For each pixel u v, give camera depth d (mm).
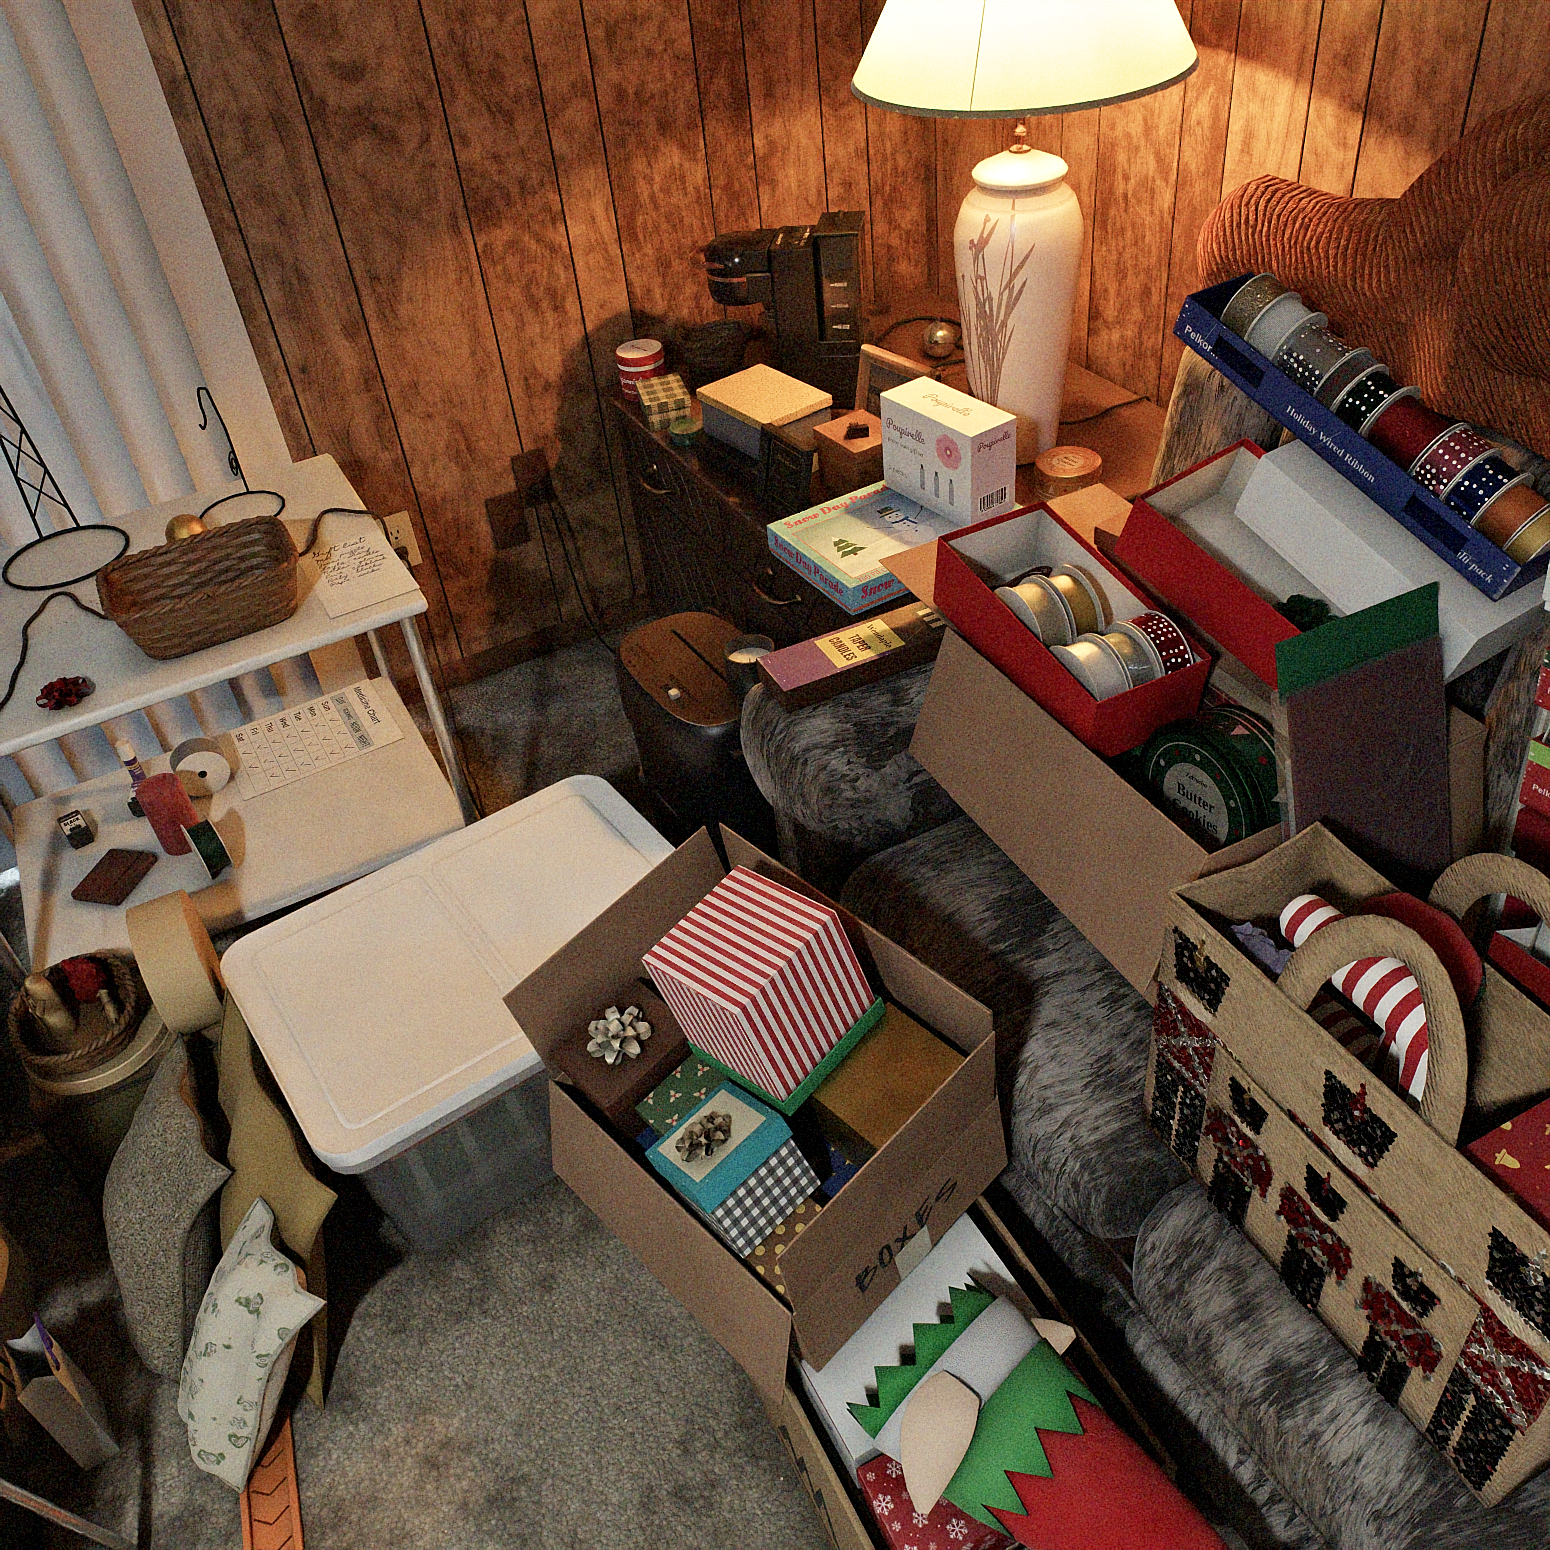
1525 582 1319
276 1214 1615
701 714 1939
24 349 2077
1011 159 1937
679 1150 1328
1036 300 1997
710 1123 1316
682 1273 1412
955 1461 1224
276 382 2365
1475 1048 1138
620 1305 1745
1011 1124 1485
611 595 2922
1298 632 1379
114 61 1936
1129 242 2279
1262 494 1423
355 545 2000
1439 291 1503
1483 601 1309
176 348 2175
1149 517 1470
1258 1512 1360
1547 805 1186
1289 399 1412
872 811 1797
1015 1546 1307
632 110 2402
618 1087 1420
